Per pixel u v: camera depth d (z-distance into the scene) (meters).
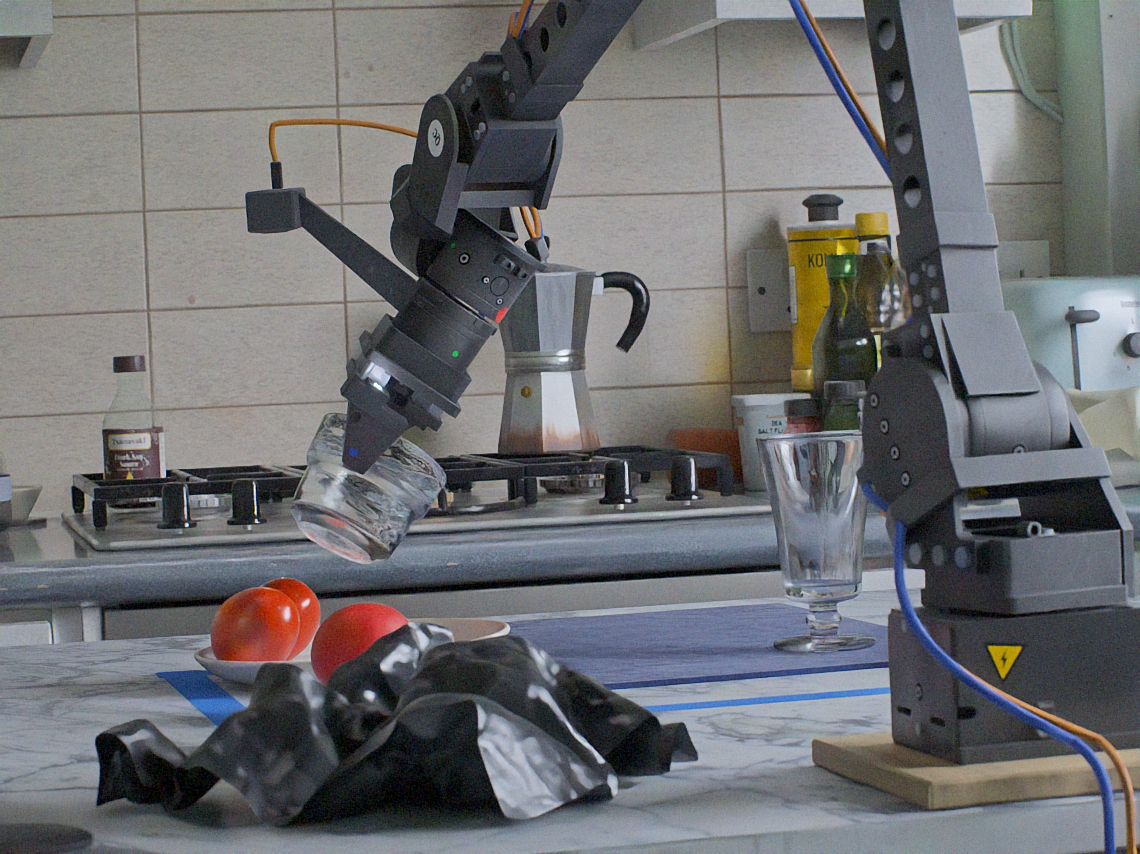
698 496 2.579
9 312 2.936
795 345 3.048
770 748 1.531
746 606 2.260
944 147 1.440
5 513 2.622
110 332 2.960
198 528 2.540
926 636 1.339
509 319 2.885
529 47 1.801
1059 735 1.323
